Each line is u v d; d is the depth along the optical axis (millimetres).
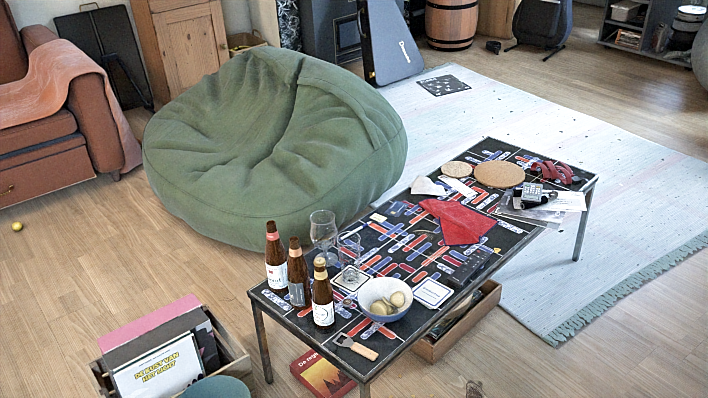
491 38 4531
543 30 4108
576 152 3060
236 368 1719
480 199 2046
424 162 3036
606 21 4123
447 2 4123
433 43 4343
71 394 1926
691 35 3902
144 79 3710
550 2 4027
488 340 2042
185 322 1747
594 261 2354
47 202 2866
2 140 2529
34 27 3160
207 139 2696
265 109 2695
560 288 2234
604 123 3309
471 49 4356
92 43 3462
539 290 2229
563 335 2049
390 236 1895
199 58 3595
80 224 2705
